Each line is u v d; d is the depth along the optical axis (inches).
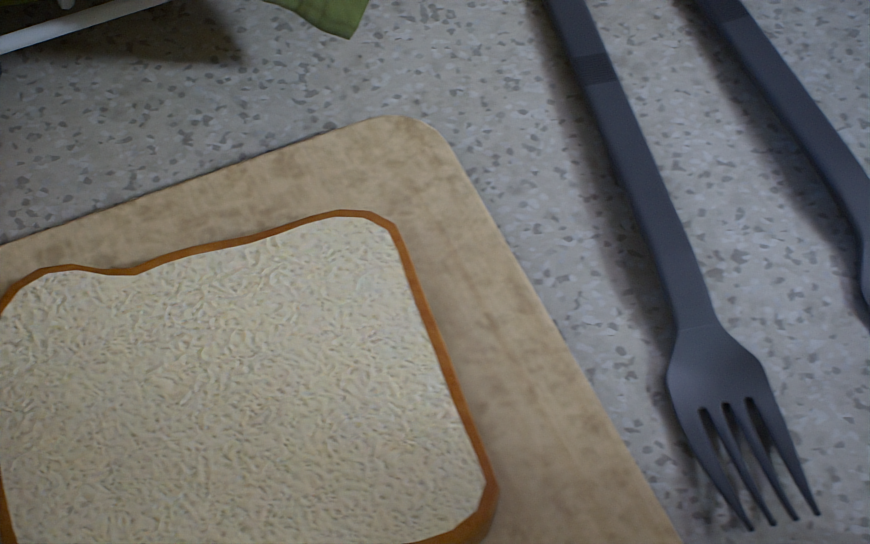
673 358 15.22
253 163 16.18
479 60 17.58
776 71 17.11
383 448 13.77
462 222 15.79
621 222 16.33
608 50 17.69
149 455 13.70
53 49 17.61
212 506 13.43
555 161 16.78
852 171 16.26
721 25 17.56
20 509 13.40
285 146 16.86
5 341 14.34
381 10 18.00
